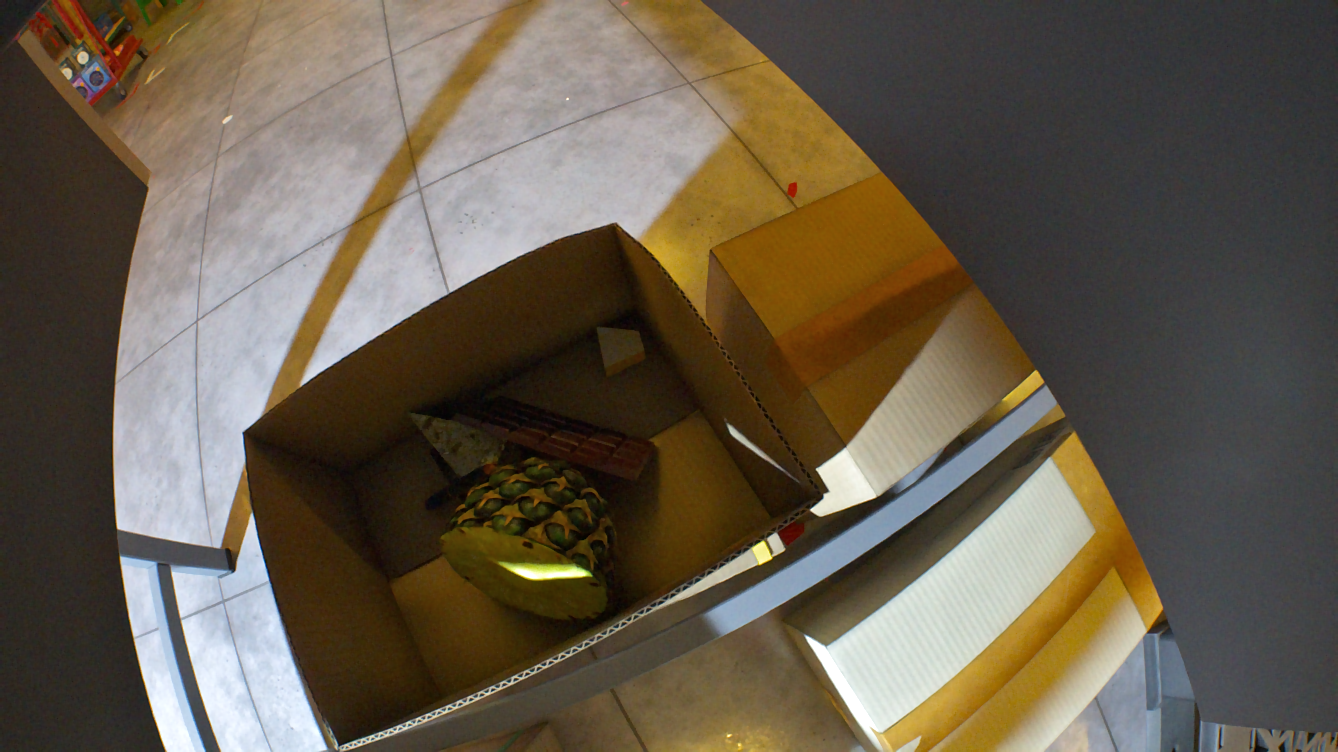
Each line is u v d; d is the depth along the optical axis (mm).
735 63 1021
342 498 390
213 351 758
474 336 376
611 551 329
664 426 446
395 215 866
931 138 132
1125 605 369
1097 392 110
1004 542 412
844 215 469
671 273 795
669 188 867
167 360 752
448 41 1114
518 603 349
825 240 457
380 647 314
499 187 881
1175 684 421
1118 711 473
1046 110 91
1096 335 104
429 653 362
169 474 653
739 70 1010
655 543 404
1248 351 62
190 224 908
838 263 447
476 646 367
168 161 1040
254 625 559
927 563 427
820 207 473
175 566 474
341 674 251
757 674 558
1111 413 107
